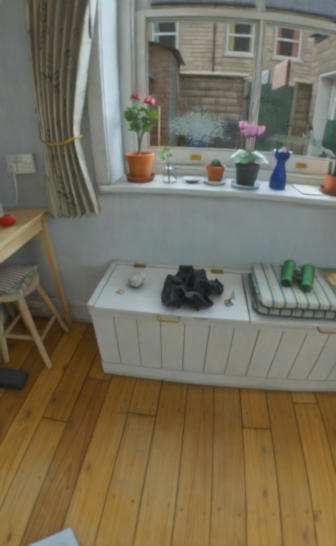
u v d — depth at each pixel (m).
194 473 0.901
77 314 1.567
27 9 0.659
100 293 1.104
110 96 0.988
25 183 1.166
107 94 0.955
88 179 1.049
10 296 1.081
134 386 1.231
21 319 1.596
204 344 1.091
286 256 1.214
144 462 0.935
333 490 0.803
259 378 1.172
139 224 1.218
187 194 1.115
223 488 0.852
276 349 1.072
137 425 1.066
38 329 1.530
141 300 1.062
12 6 0.742
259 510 0.777
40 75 0.811
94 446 0.979
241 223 1.155
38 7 0.671
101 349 1.195
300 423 1.058
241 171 1.044
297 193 1.063
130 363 1.224
